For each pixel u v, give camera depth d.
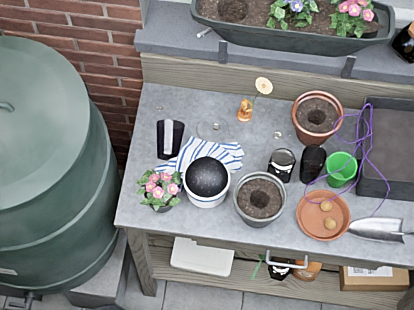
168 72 2.172
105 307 2.586
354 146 2.152
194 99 2.223
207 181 1.965
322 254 2.029
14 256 2.005
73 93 1.886
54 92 1.880
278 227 2.049
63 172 1.802
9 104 1.828
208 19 1.908
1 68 1.908
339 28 1.893
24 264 2.066
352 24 1.878
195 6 1.934
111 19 2.035
